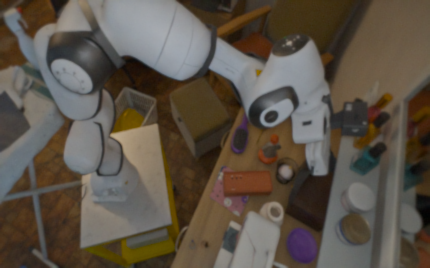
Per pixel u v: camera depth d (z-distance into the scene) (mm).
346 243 538
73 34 355
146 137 1085
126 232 895
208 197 841
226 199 834
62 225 1660
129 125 1925
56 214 1697
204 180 1792
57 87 485
